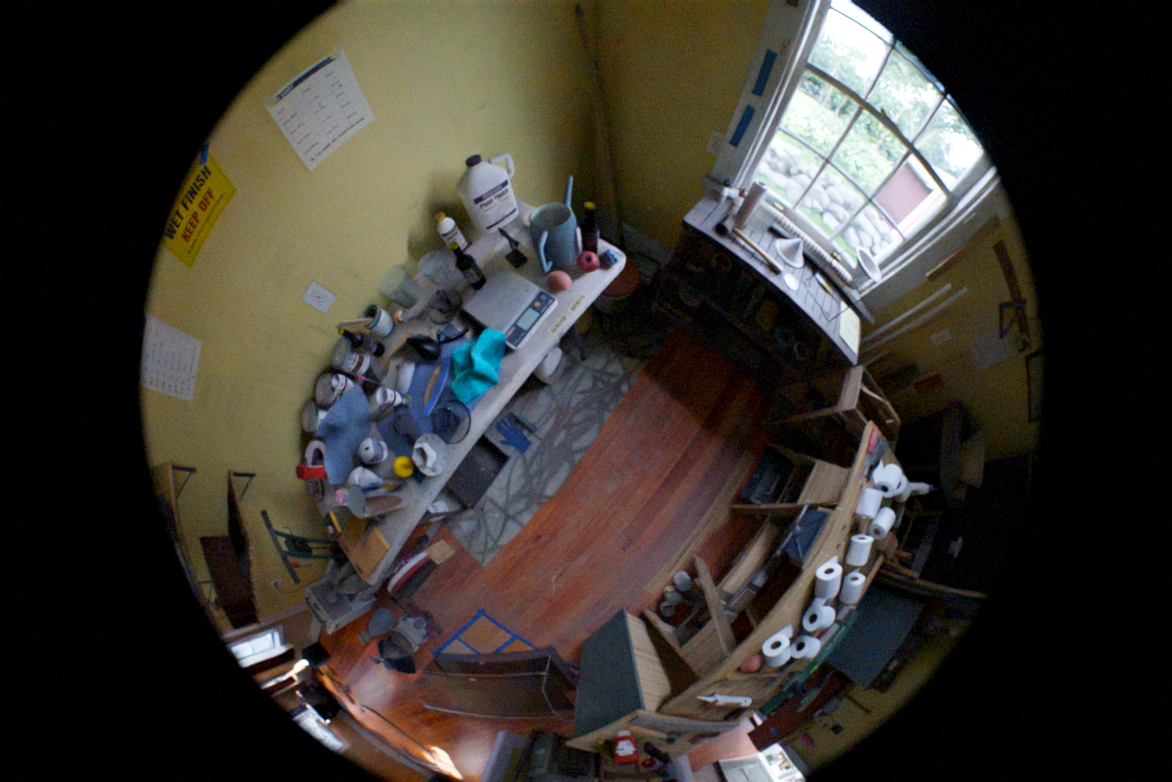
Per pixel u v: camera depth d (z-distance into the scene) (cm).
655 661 69.4
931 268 30.8
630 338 149.1
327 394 55.2
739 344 136.7
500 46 30.6
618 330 150.3
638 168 105.1
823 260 72.9
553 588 115.5
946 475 30.8
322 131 17.3
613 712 40.5
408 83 25.0
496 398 66.8
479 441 135.1
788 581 108.9
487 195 65.1
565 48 42.7
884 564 52.0
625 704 42.6
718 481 129.4
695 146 76.2
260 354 33.2
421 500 59.7
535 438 136.2
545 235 60.6
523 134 70.6
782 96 34.9
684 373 144.3
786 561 113.4
